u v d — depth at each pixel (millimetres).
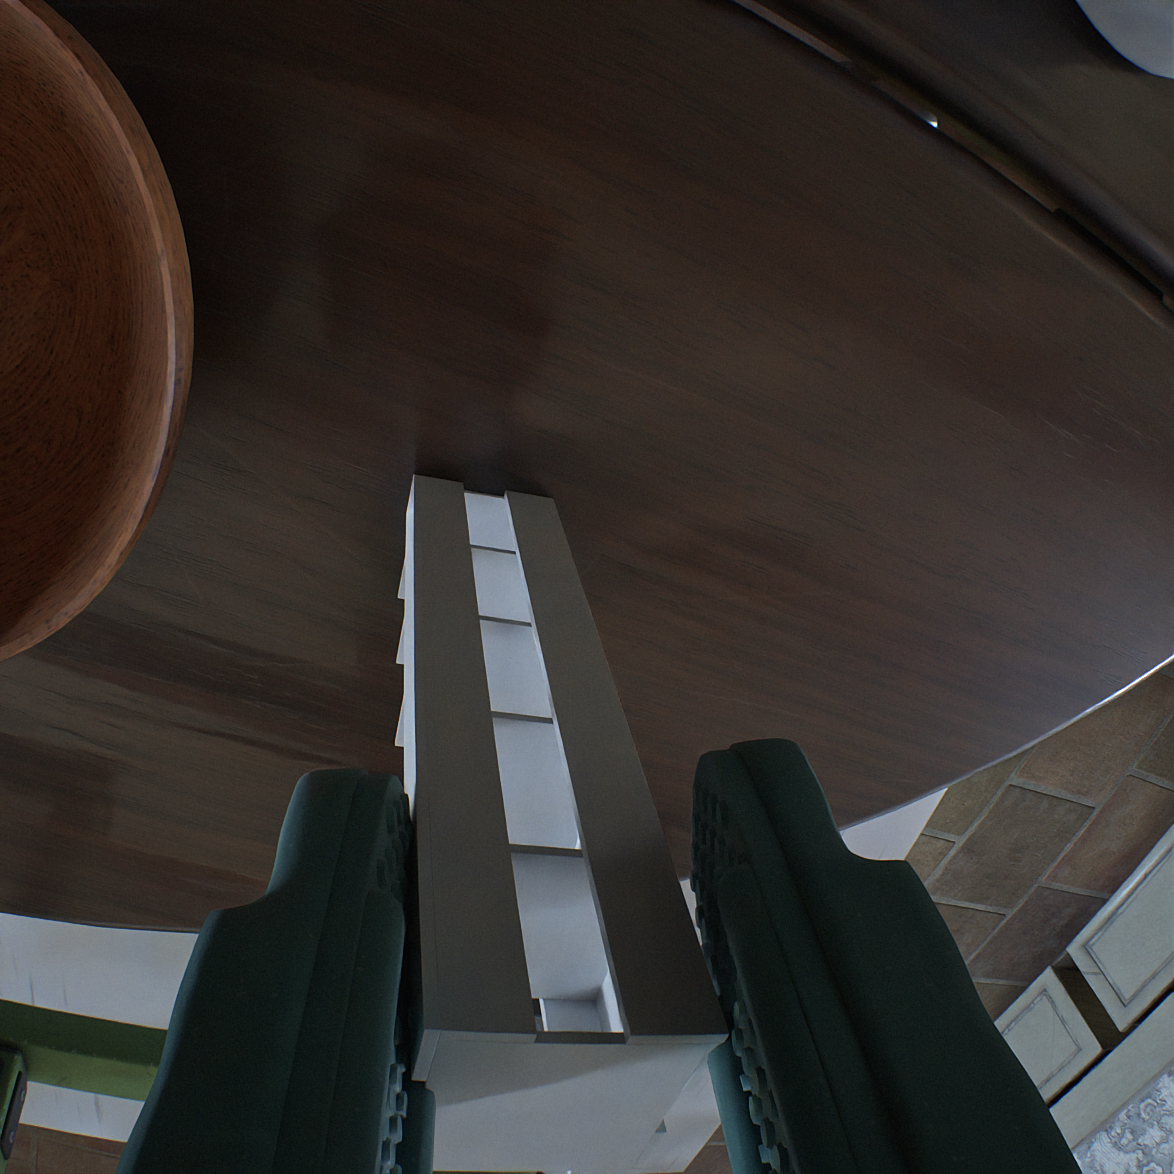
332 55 149
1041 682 248
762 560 214
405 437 187
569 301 178
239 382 175
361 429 184
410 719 123
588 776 116
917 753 253
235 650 204
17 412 159
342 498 191
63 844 224
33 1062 378
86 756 212
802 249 179
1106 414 209
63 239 146
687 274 179
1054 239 185
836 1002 62
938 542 219
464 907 92
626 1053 83
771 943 69
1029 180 188
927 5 157
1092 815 1416
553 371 185
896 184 175
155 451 127
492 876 97
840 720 242
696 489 202
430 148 160
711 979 91
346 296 171
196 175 155
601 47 155
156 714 209
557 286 176
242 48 145
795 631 225
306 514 191
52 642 196
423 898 91
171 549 190
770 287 182
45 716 205
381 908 75
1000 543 222
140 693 206
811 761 247
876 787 257
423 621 140
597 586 210
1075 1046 1446
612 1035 83
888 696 240
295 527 192
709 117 164
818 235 178
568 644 145
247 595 198
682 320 183
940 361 196
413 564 155
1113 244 196
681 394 191
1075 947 1533
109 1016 493
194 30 142
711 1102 628
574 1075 84
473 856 99
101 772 215
